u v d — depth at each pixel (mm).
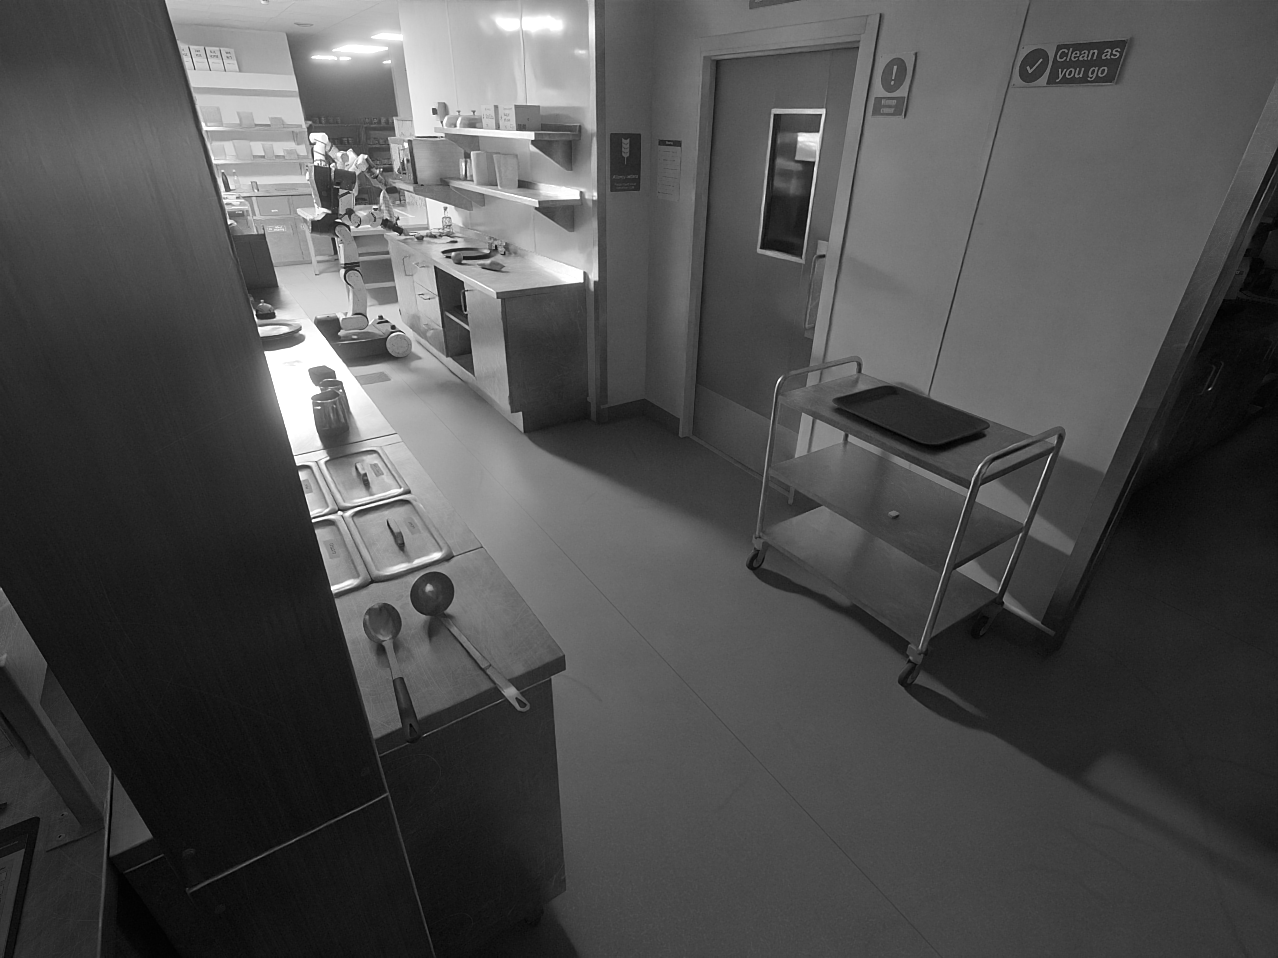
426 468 3614
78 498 359
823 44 2509
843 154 2544
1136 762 2018
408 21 5142
